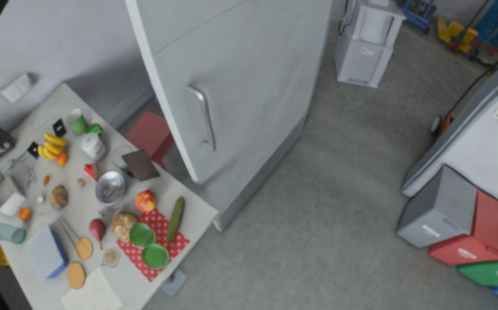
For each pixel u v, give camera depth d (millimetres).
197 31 498
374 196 1656
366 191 1679
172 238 782
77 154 978
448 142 1157
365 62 2118
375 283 1327
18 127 1086
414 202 1455
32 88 1093
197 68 571
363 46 1974
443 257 1291
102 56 1482
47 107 1162
